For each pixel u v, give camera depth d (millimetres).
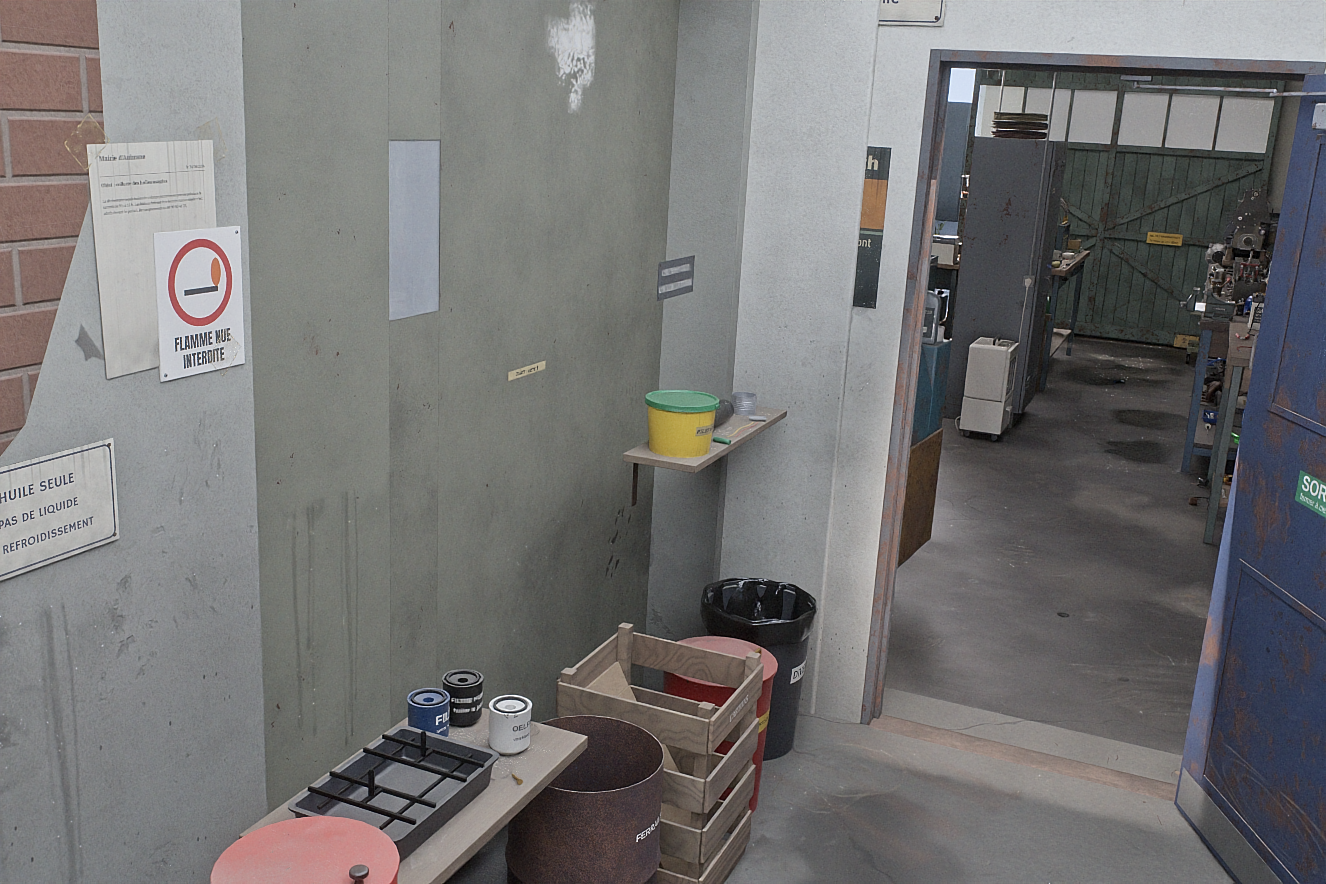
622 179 3420
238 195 1779
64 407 1559
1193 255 11156
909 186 3514
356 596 2575
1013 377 7771
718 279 3722
